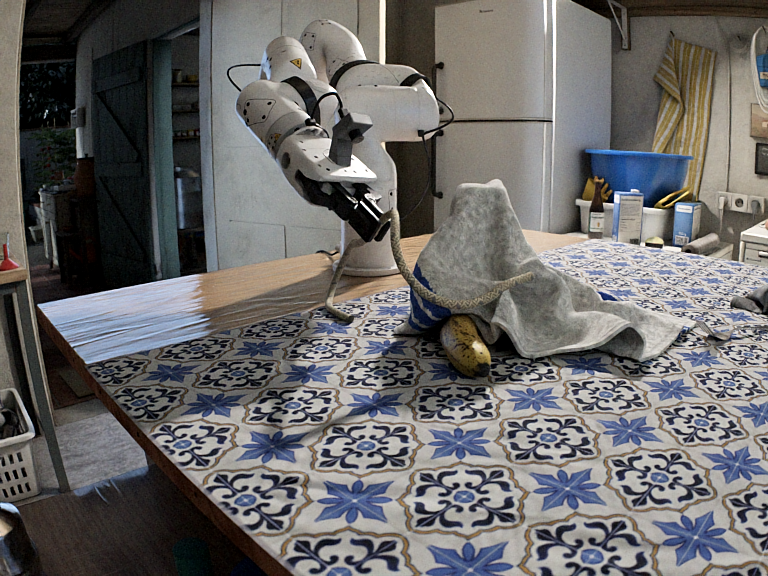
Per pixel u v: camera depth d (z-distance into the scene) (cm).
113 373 51.8
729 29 199.3
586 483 35.0
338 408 46.3
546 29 192.1
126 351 58.0
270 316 71.2
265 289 84.3
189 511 69.6
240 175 252.0
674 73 219.3
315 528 30.9
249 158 246.8
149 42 374.6
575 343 59.0
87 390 261.7
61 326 65.5
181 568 48.7
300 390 49.6
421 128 91.1
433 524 31.4
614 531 29.8
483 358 50.8
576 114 215.9
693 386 48.9
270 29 225.7
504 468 37.2
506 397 48.2
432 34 315.4
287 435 41.7
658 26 222.9
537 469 36.9
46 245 533.4
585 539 29.4
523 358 57.1
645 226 198.8
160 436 40.6
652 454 37.9
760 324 66.2
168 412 44.5
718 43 204.9
